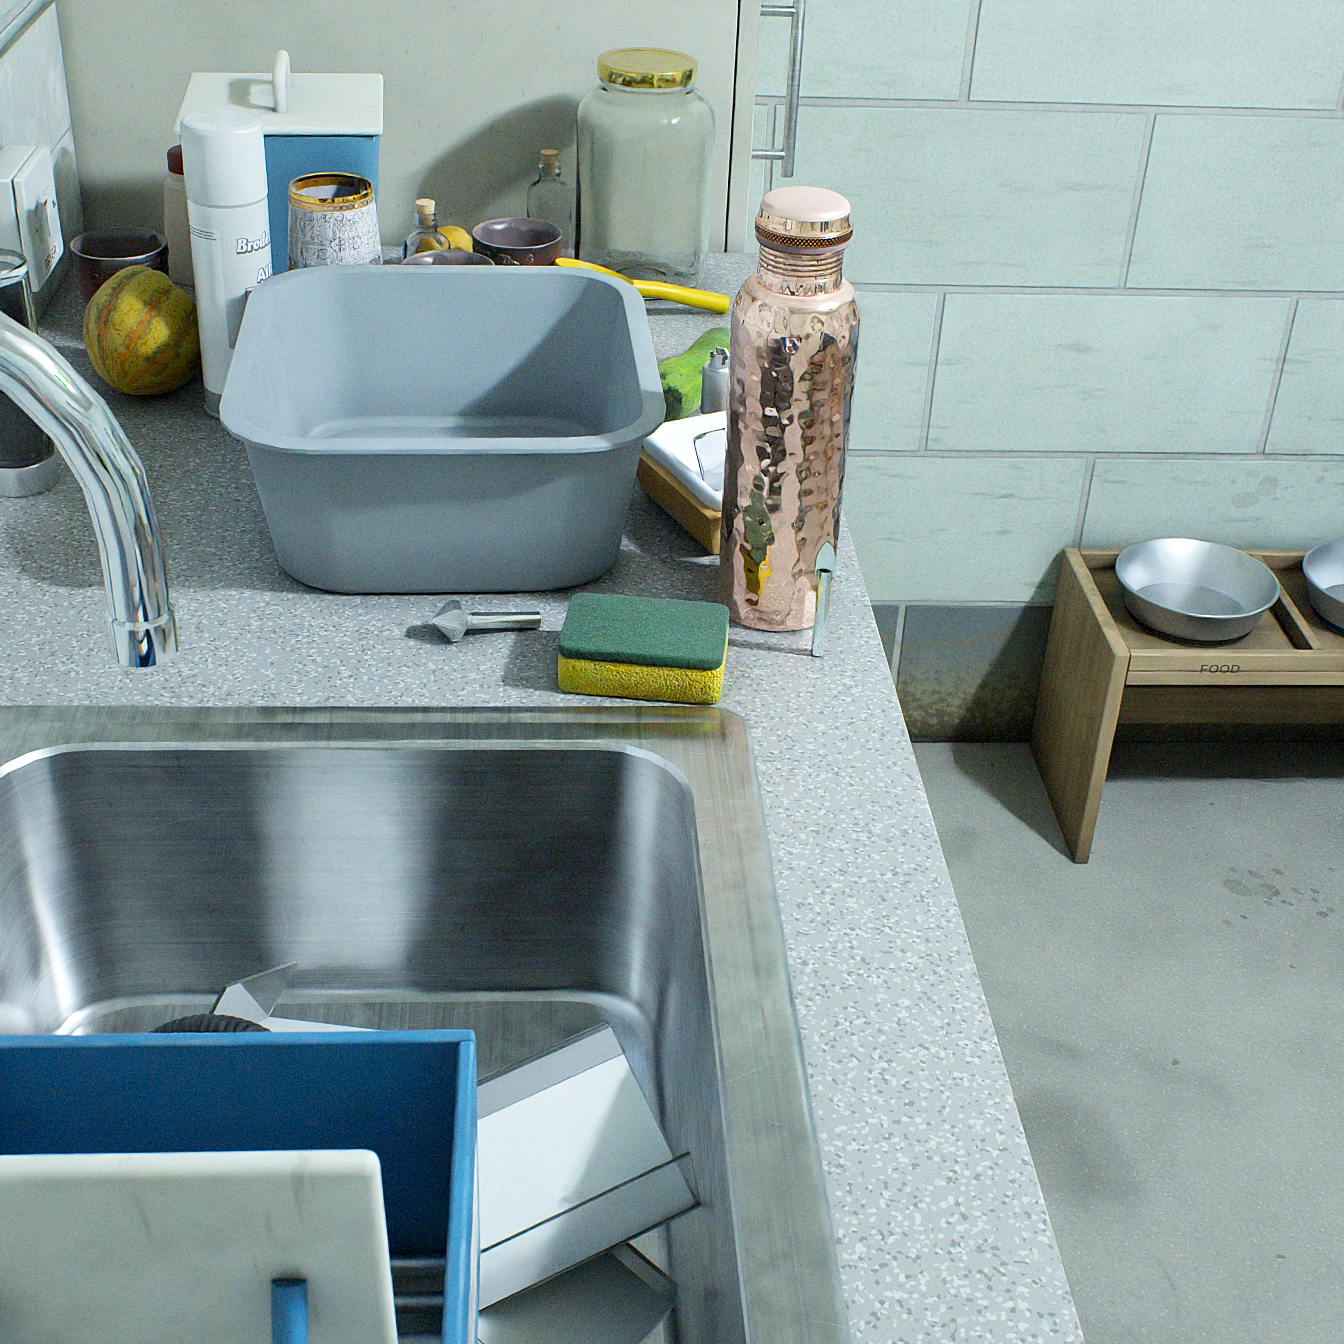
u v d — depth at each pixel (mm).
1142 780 2611
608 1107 870
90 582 1164
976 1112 812
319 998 1100
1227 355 2371
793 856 959
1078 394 2388
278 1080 659
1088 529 2496
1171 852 2473
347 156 1410
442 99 1639
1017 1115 811
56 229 1434
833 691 1093
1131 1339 1813
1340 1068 2142
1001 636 2579
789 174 1725
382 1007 1097
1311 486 2481
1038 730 2618
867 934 909
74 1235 494
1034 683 2625
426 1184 692
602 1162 856
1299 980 2268
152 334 1340
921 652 2586
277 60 1437
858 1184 775
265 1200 488
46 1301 516
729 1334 748
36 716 1032
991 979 2246
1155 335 2351
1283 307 2341
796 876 945
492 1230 838
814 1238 745
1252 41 2160
